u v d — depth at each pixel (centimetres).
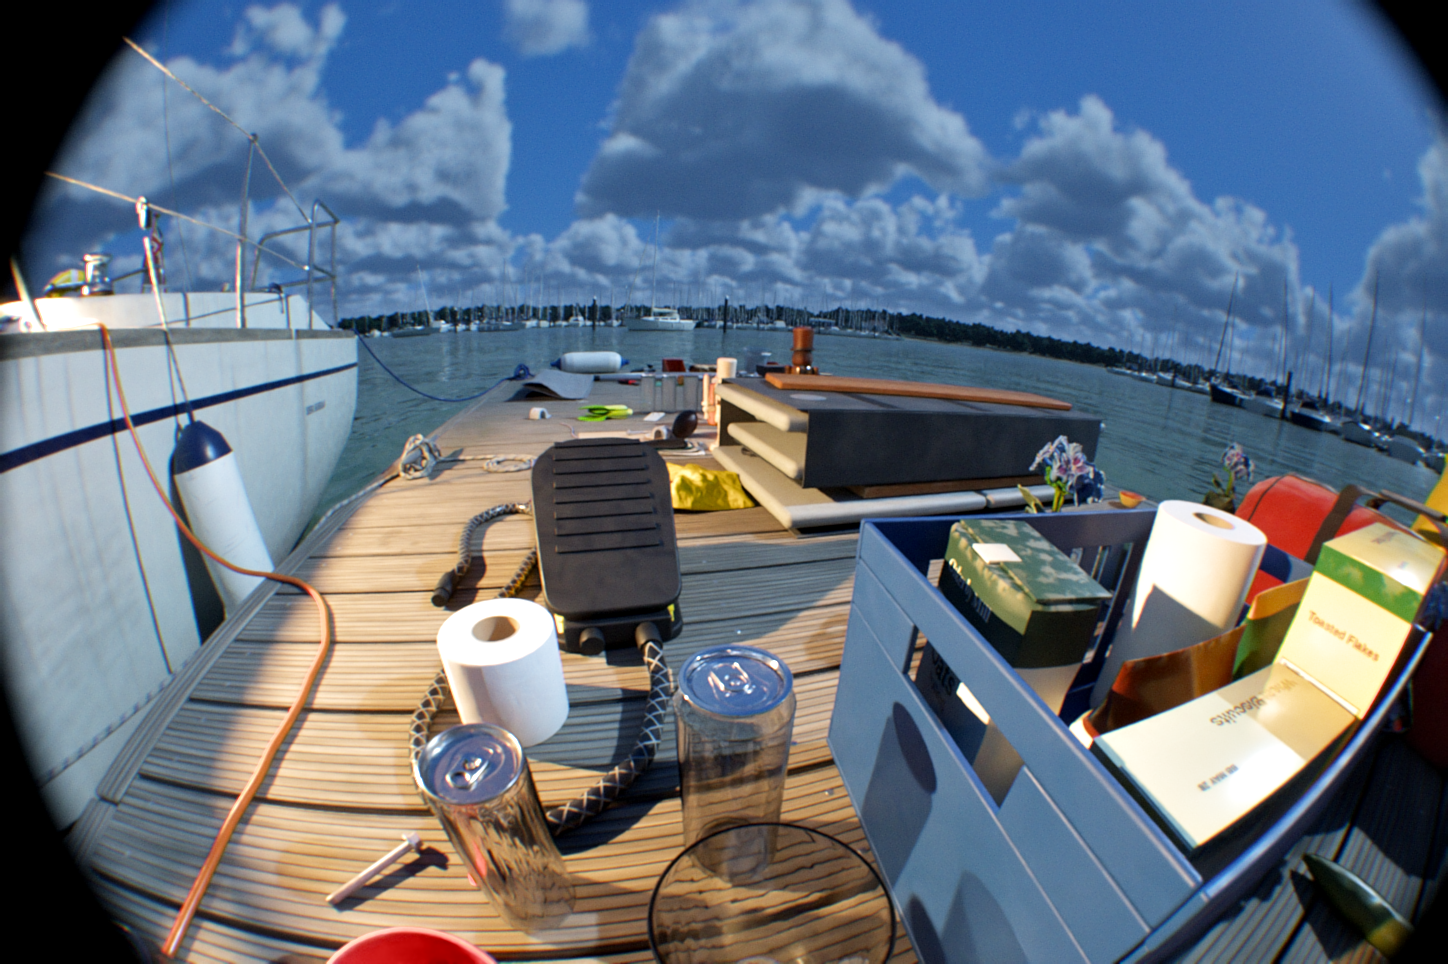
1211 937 17.5
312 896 18.4
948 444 95.5
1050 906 13.5
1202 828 10.4
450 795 18.0
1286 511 52.0
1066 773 14.5
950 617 23.4
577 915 24.0
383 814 28.1
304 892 18.3
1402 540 17.0
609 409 178.3
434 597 55.0
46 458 22.1
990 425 98.0
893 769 28.5
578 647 51.3
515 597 61.2
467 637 36.9
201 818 18.6
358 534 72.5
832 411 84.4
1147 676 21.0
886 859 28.1
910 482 97.0
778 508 88.1
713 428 170.3
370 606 53.7
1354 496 41.5
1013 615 24.8
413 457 101.6
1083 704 44.3
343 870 21.4
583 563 54.8
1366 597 13.8
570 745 39.0
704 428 169.3
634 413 190.4
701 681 25.4
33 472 19.4
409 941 13.8
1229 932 17.2
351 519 78.0
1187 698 21.6
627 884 27.0
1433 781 17.3
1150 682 21.0
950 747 22.7
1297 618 18.0
